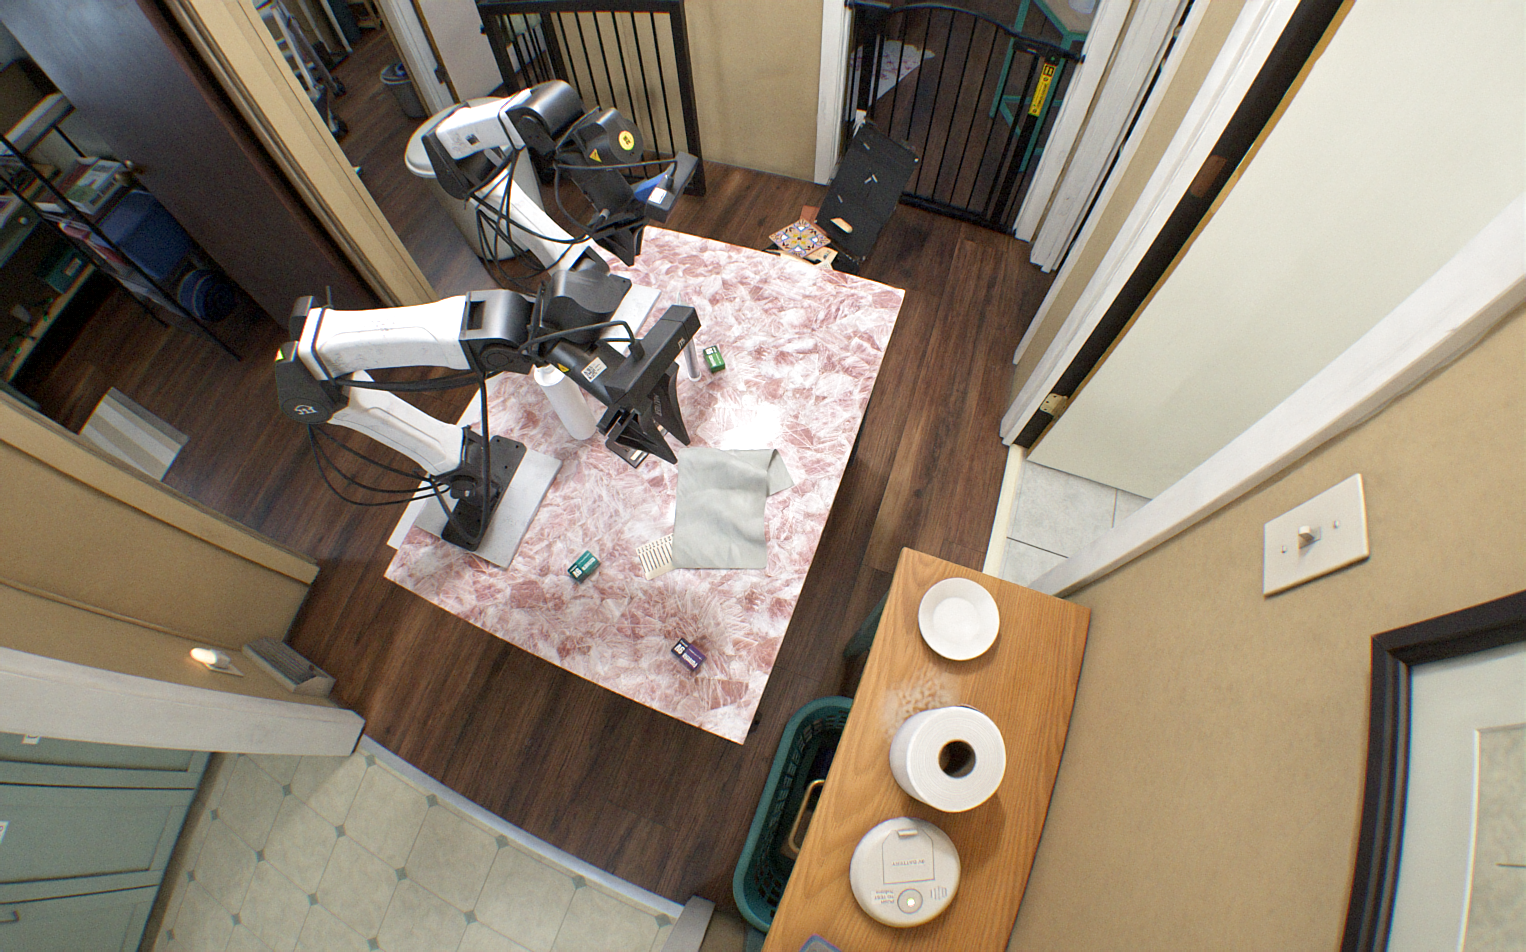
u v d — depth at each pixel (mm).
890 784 663
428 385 572
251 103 947
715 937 1049
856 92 2564
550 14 1871
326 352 514
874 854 598
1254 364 1055
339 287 1546
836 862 625
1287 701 342
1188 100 820
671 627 836
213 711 904
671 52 1915
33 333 1897
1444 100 480
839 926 592
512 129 655
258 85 931
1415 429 287
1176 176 836
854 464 1730
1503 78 408
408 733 1405
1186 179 826
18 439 682
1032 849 620
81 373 2026
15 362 1820
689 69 1669
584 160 683
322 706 1343
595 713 1440
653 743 1409
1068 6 1776
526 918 1212
